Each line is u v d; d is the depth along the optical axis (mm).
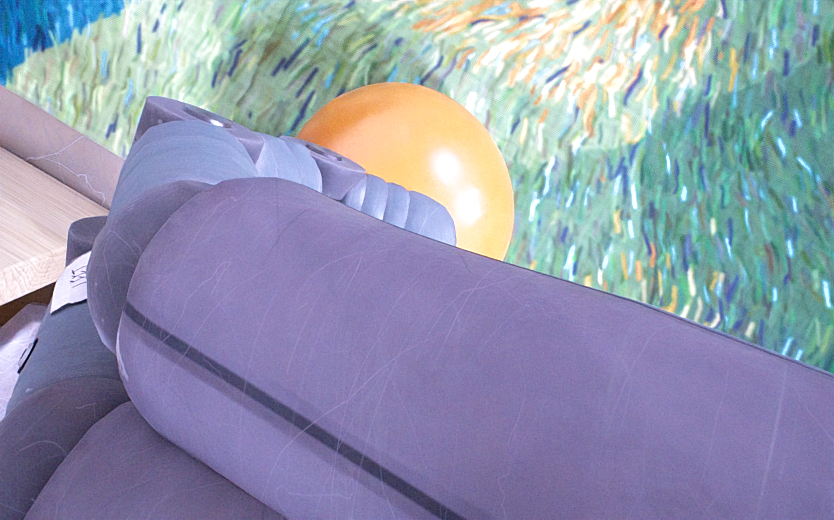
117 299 59
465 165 254
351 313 50
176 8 315
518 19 304
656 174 310
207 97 320
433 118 256
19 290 262
